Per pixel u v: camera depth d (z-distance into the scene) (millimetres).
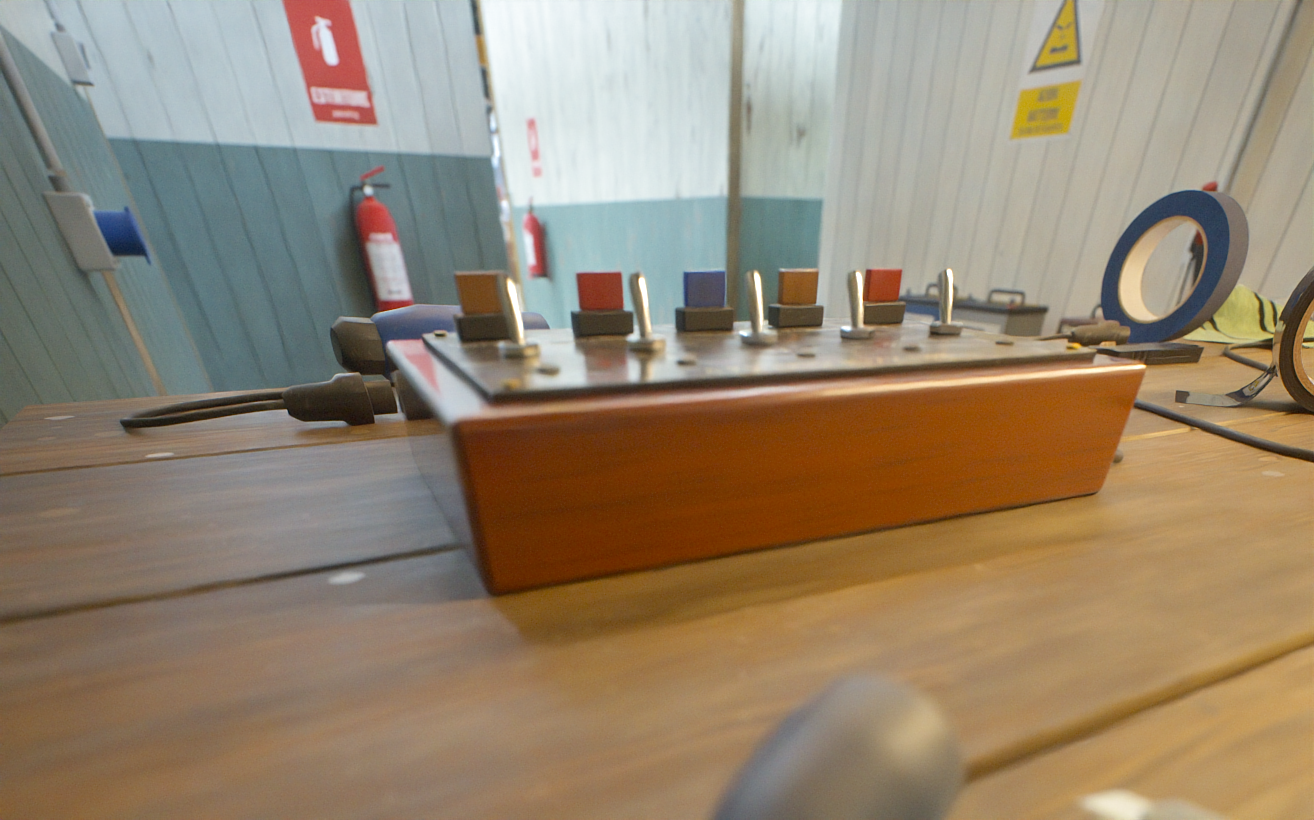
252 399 424
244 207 2788
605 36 4192
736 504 221
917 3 2237
